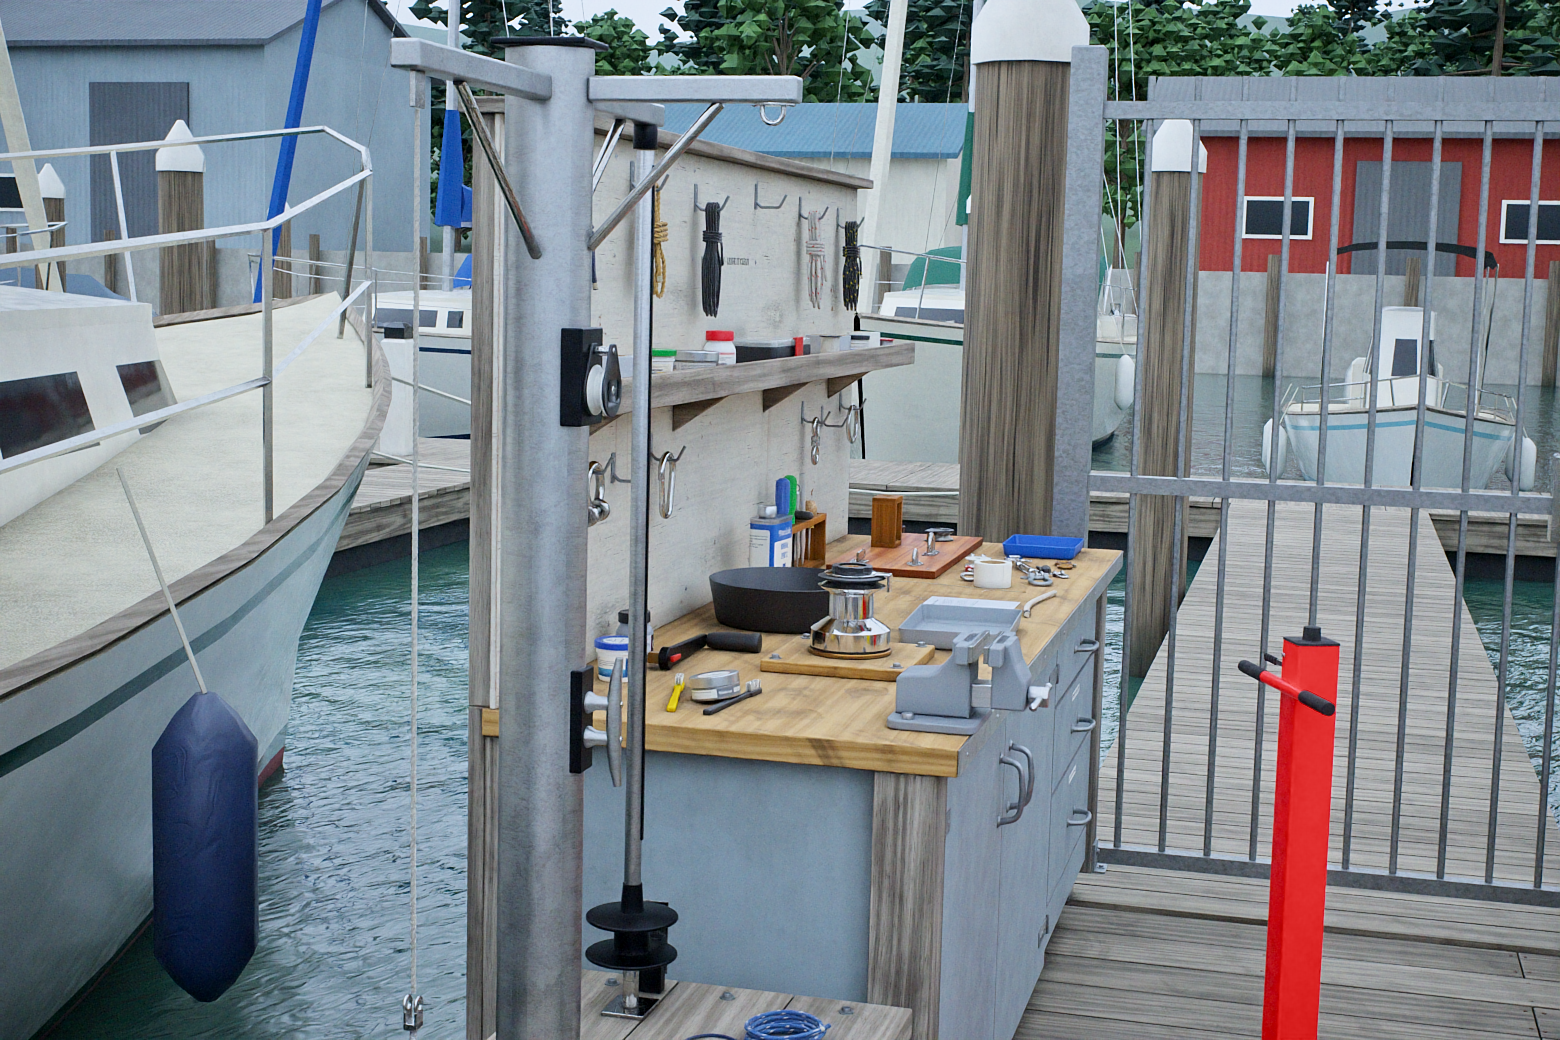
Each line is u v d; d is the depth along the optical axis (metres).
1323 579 10.804
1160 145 10.005
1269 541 4.870
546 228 2.249
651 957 2.684
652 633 3.323
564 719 2.315
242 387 4.501
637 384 2.613
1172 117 4.815
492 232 2.863
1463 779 6.434
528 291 2.261
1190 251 4.848
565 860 2.336
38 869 3.876
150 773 4.342
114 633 3.708
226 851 3.793
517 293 2.268
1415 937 4.863
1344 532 12.929
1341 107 4.712
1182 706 7.444
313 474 5.333
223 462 5.441
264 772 7.753
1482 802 6.149
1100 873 4.869
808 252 4.404
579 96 2.239
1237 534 12.681
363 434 5.686
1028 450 5.310
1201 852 5.528
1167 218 10.025
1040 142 5.219
